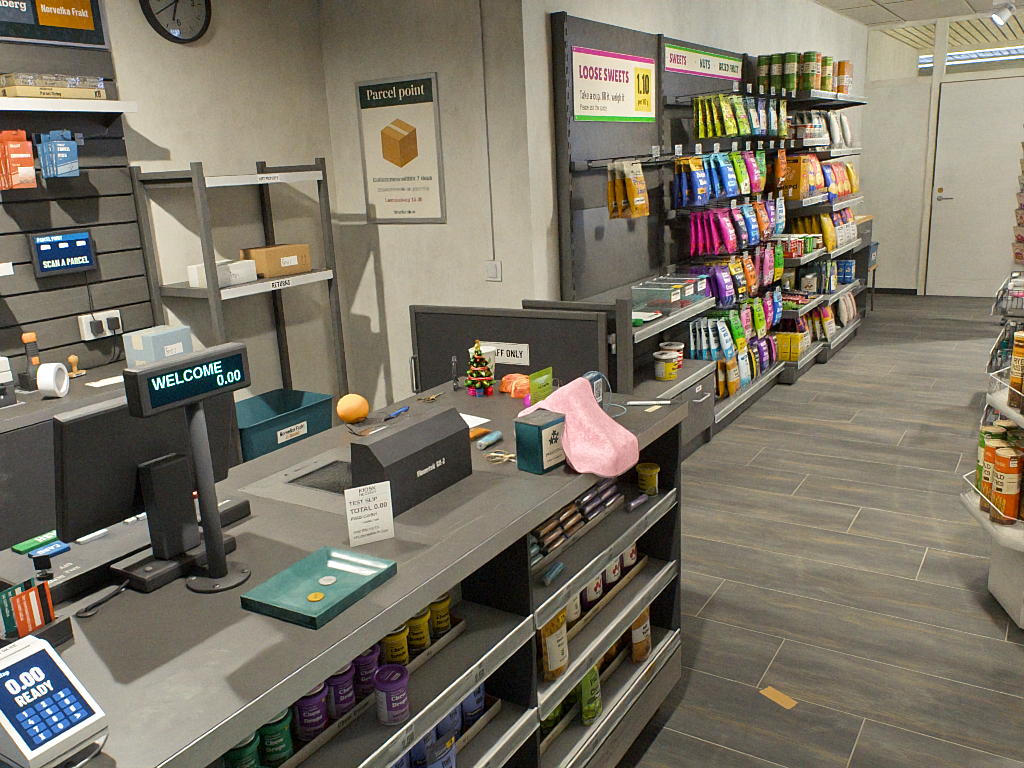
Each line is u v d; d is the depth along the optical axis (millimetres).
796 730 2360
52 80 2756
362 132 3906
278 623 1246
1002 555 2893
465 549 1453
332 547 1440
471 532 1518
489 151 3588
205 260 3075
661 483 2315
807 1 6656
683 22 4683
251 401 3739
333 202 4092
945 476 4073
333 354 4192
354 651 1220
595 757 2001
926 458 4314
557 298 3811
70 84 2807
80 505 1316
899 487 3973
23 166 2700
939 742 2284
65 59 2932
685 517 3770
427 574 1371
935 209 8539
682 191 4246
